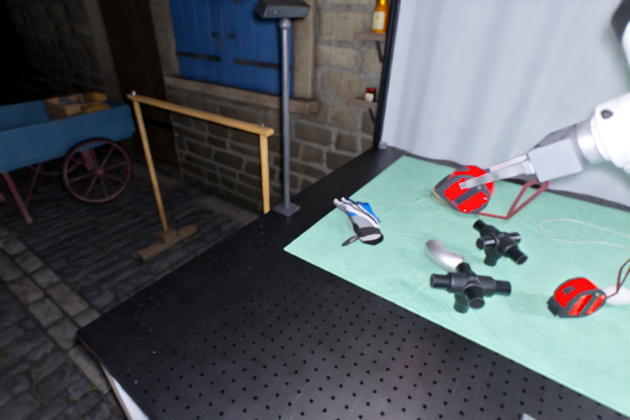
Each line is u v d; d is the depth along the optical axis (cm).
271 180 243.1
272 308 69.9
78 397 138.9
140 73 305.4
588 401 54.4
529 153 46.2
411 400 53.9
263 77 197.7
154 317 67.7
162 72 286.1
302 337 63.9
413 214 102.7
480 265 82.8
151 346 61.4
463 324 67.1
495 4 109.9
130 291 190.9
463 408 52.9
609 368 59.5
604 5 95.2
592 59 100.7
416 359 60.3
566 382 57.0
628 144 39.5
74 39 323.2
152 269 206.8
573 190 117.9
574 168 43.2
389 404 53.3
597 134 42.2
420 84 133.4
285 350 61.4
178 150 298.0
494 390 55.6
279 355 60.5
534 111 113.8
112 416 133.1
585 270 82.0
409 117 142.4
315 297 72.8
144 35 279.8
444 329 66.1
